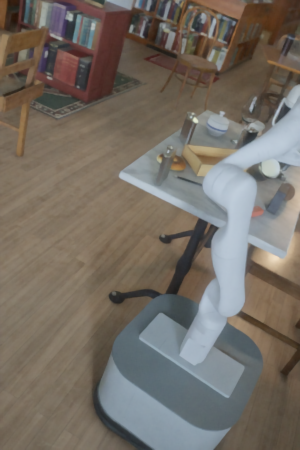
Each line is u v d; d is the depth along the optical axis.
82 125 3.320
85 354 1.688
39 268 1.989
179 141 1.768
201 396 1.326
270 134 0.994
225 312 1.241
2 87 2.355
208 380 1.370
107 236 2.319
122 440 1.449
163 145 1.693
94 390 1.549
